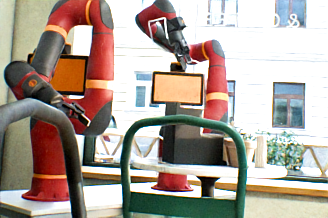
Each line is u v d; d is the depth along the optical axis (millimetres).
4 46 3154
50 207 1861
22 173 3113
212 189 2075
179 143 1994
